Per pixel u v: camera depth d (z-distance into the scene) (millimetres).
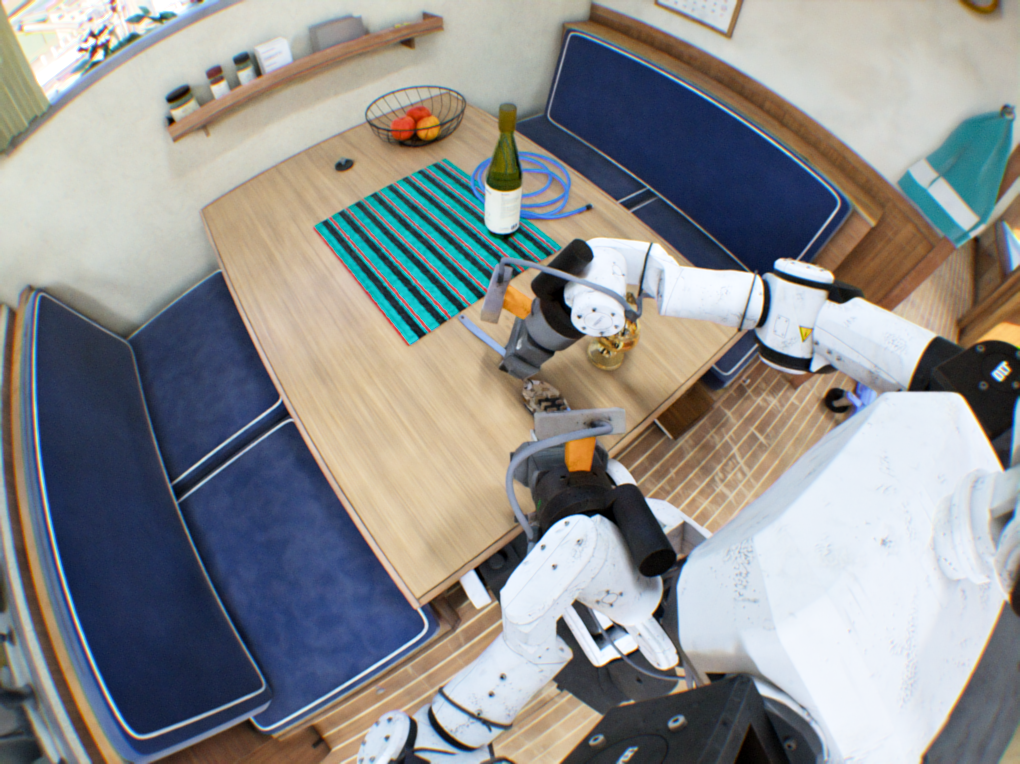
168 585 657
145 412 939
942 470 156
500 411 727
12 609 343
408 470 682
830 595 138
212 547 834
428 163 1000
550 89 1383
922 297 1898
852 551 149
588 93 1269
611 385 751
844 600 134
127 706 367
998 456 189
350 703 1088
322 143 1054
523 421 720
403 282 829
